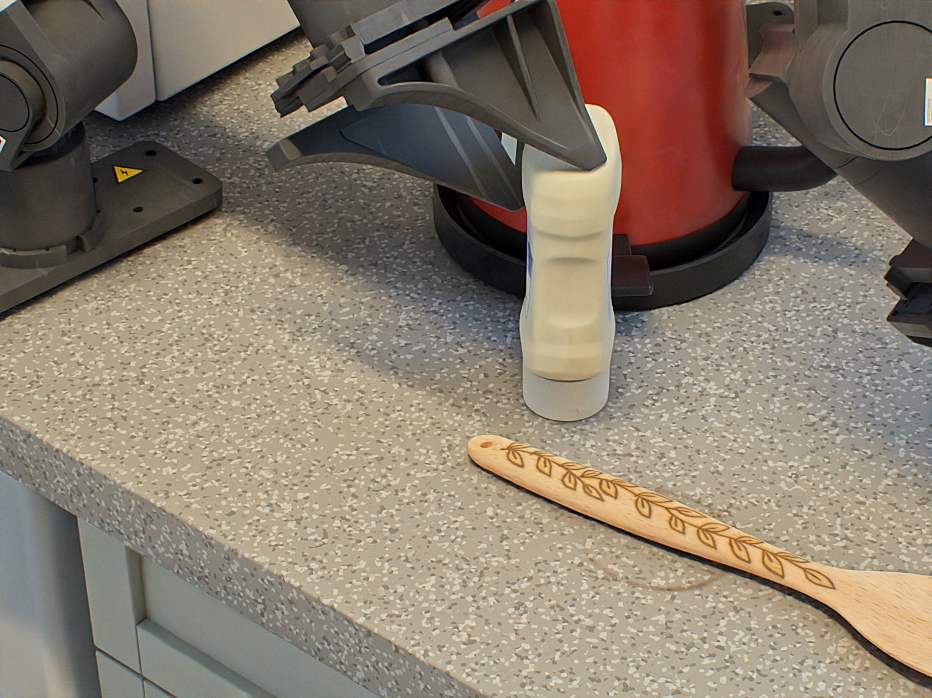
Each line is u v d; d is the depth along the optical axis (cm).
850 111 88.0
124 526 109.7
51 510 123.0
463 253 121.3
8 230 118.5
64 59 111.8
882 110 88.1
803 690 97.1
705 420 111.7
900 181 95.7
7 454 113.7
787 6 141.8
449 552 104.1
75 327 118.0
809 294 120.2
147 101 132.3
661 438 110.6
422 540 104.8
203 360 115.7
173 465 109.1
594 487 105.3
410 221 125.7
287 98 102.8
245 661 118.0
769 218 123.3
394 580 102.6
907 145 88.4
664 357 115.8
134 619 121.8
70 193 118.3
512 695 96.9
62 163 117.0
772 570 101.4
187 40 132.8
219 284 121.0
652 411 112.3
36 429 111.3
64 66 111.7
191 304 119.6
